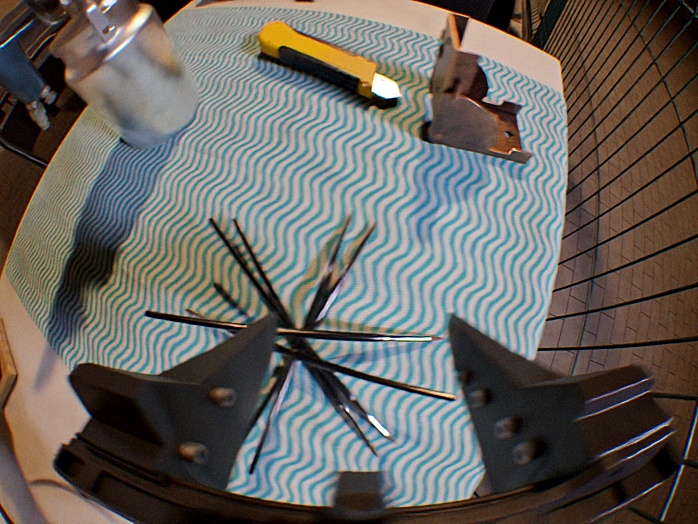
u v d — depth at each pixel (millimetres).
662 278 908
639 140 1138
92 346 197
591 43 1419
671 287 891
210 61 281
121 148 253
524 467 56
